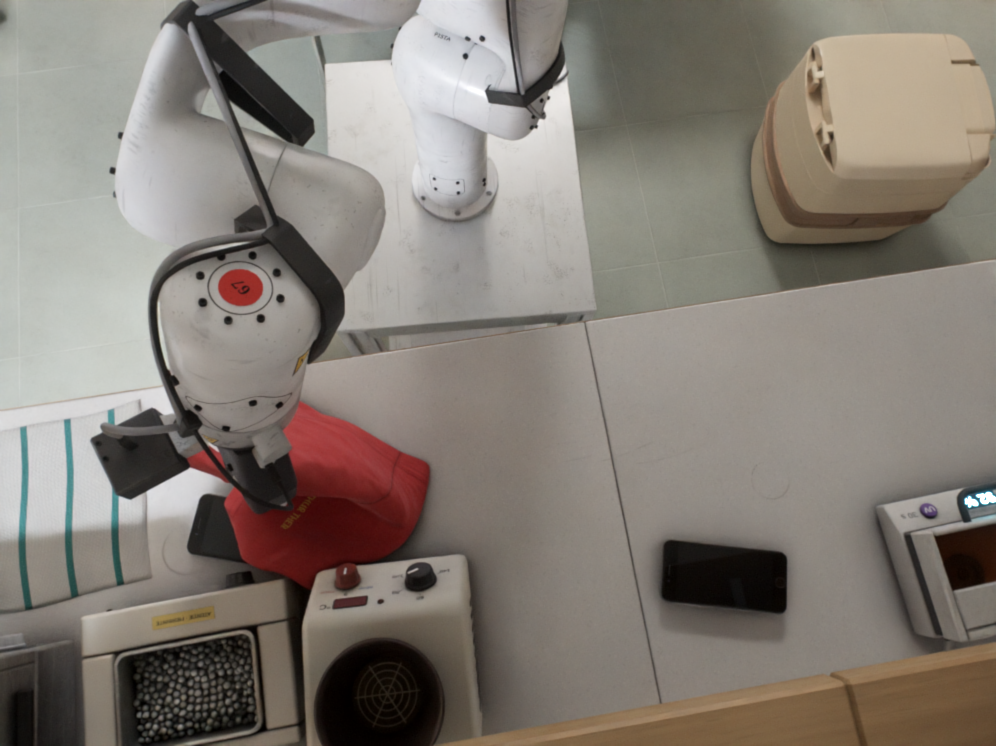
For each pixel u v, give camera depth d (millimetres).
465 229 1043
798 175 1623
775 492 828
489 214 1049
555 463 832
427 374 854
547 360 861
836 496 829
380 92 1094
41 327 1786
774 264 1862
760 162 1812
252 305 348
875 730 336
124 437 435
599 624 791
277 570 733
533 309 1015
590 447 837
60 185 1879
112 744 679
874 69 1538
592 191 1902
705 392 855
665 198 1901
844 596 802
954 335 878
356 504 801
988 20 2053
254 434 432
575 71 1988
